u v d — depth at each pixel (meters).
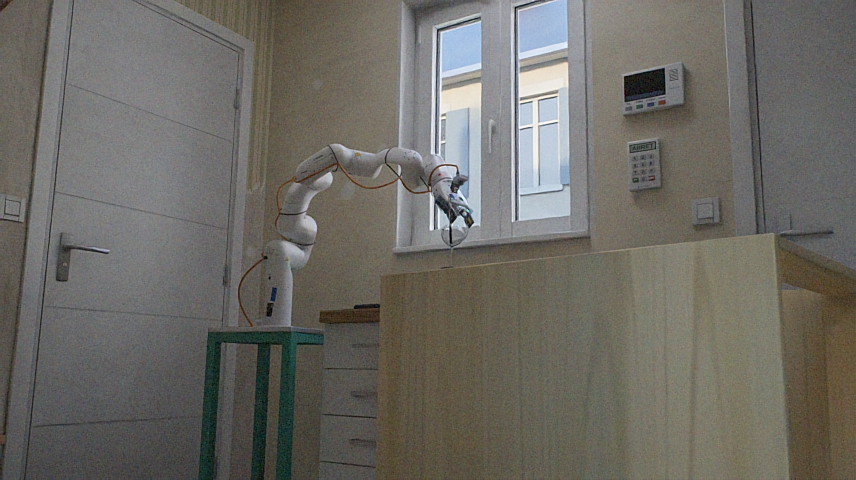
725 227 2.131
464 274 1.001
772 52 2.132
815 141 2.033
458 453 0.967
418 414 1.026
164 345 2.719
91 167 2.519
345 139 3.015
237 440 2.988
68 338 2.400
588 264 0.868
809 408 1.201
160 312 2.715
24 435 2.254
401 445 1.041
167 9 2.836
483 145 2.732
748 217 2.089
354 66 3.048
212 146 2.994
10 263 2.257
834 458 1.166
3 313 2.228
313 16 3.230
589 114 2.423
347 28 3.103
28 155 2.332
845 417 1.163
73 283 2.430
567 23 2.612
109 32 2.621
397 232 2.798
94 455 2.447
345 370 2.216
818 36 2.069
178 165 2.838
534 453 0.885
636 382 0.805
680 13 2.303
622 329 0.826
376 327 2.175
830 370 1.187
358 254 2.885
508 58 2.728
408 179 2.335
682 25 2.293
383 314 1.104
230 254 3.033
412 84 2.976
